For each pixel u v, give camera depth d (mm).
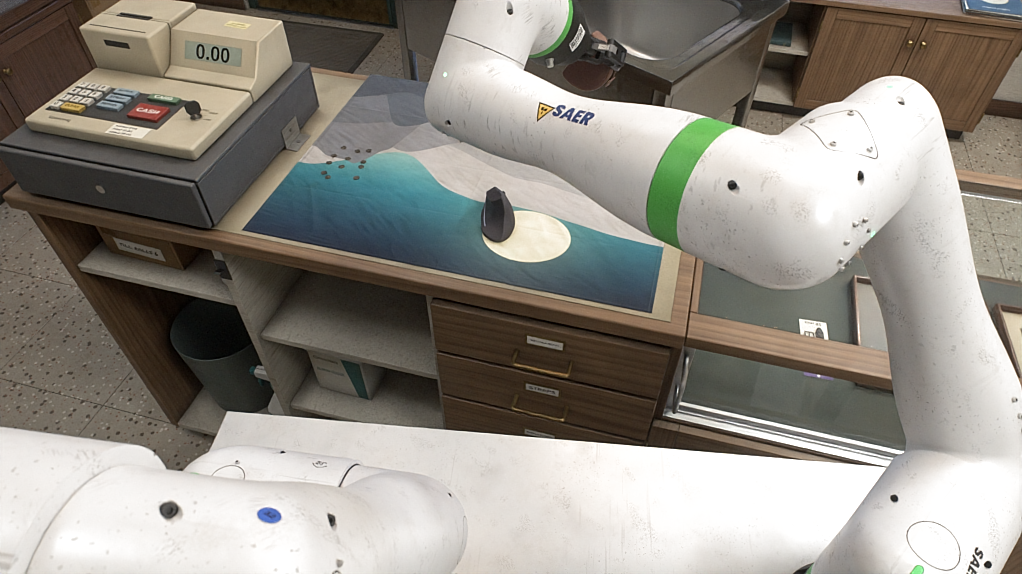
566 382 1247
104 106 1257
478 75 776
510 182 1349
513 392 1315
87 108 1264
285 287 1532
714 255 590
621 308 1123
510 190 1332
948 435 728
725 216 561
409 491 590
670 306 1128
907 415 762
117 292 1592
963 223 667
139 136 1204
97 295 1535
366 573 384
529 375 1261
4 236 2572
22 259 2488
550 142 704
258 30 1336
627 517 933
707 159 576
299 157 1401
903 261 676
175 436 1990
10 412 2041
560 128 694
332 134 1456
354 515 401
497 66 782
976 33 2699
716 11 2227
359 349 1440
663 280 1169
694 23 2302
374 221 1264
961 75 2830
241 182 1291
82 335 2247
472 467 983
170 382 1844
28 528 290
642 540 911
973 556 654
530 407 1337
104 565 291
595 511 939
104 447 338
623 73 1893
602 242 1231
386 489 560
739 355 1082
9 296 2363
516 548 902
